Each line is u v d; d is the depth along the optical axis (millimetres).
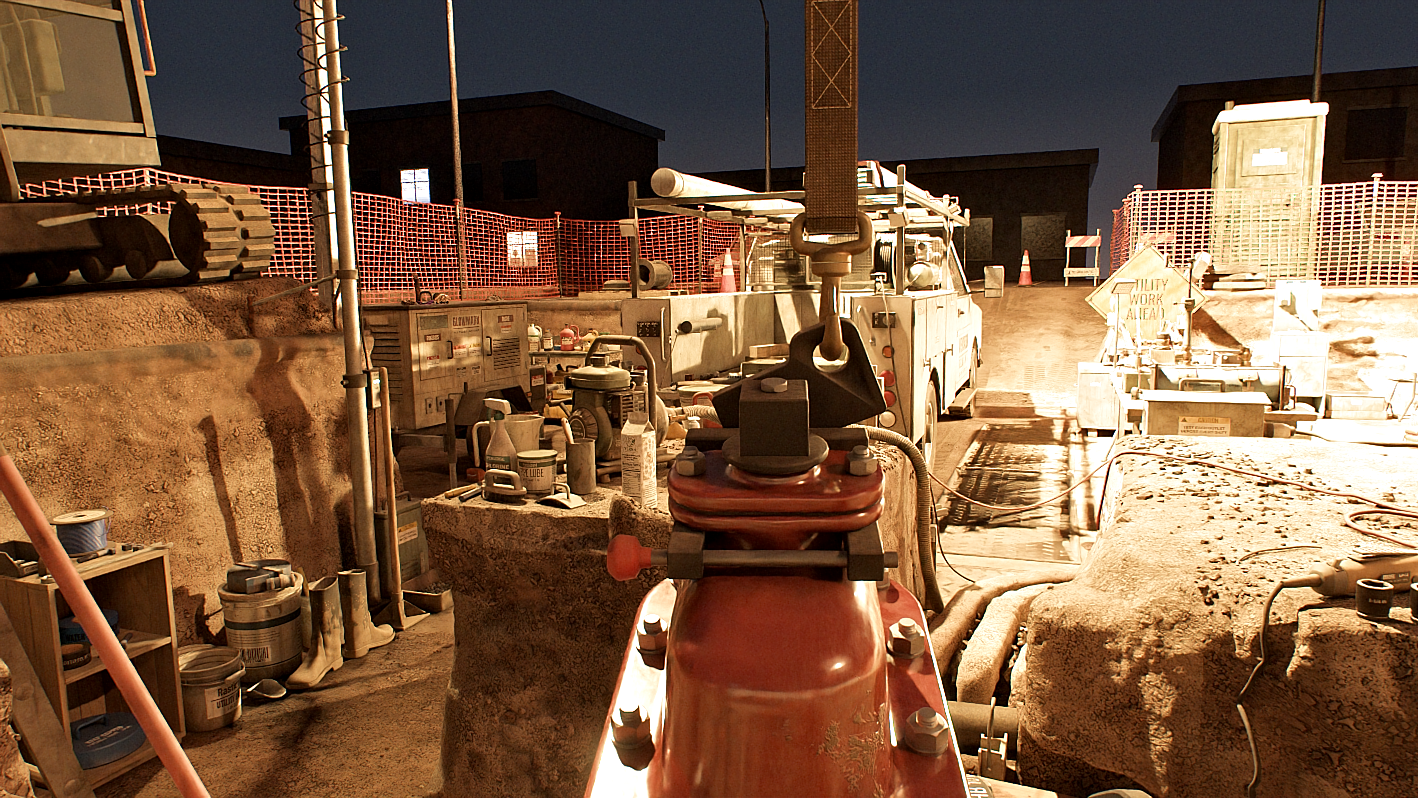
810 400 777
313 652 3742
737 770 597
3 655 2234
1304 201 11338
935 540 3605
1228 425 3160
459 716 2676
